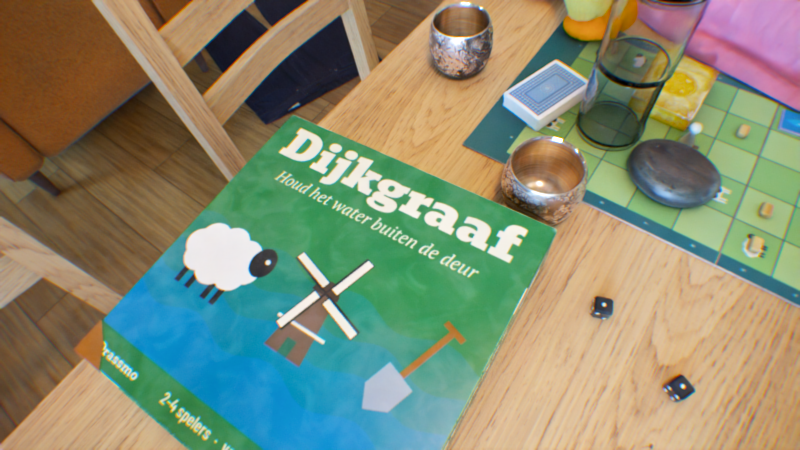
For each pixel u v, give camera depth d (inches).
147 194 59.27
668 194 17.12
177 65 23.75
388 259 15.12
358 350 13.65
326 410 12.85
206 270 15.56
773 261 16.27
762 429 13.66
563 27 23.39
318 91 65.91
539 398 14.81
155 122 66.17
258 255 15.67
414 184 16.57
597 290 16.48
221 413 13.07
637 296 16.22
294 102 64.92
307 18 30.40
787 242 16.59
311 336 14.01
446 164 20.06
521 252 14.79
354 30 34.39
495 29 24.43
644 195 18.21
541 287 16.75
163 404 13.35
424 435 12.28
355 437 12.41
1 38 45.88
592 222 17.92
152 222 56.84
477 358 13.20
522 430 14.37
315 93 65.75
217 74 70.34
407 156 20.50
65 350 49.02
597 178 18.84
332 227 15.97
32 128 52.55
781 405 13.94
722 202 17.71
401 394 12.88
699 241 16.96
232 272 15.42
